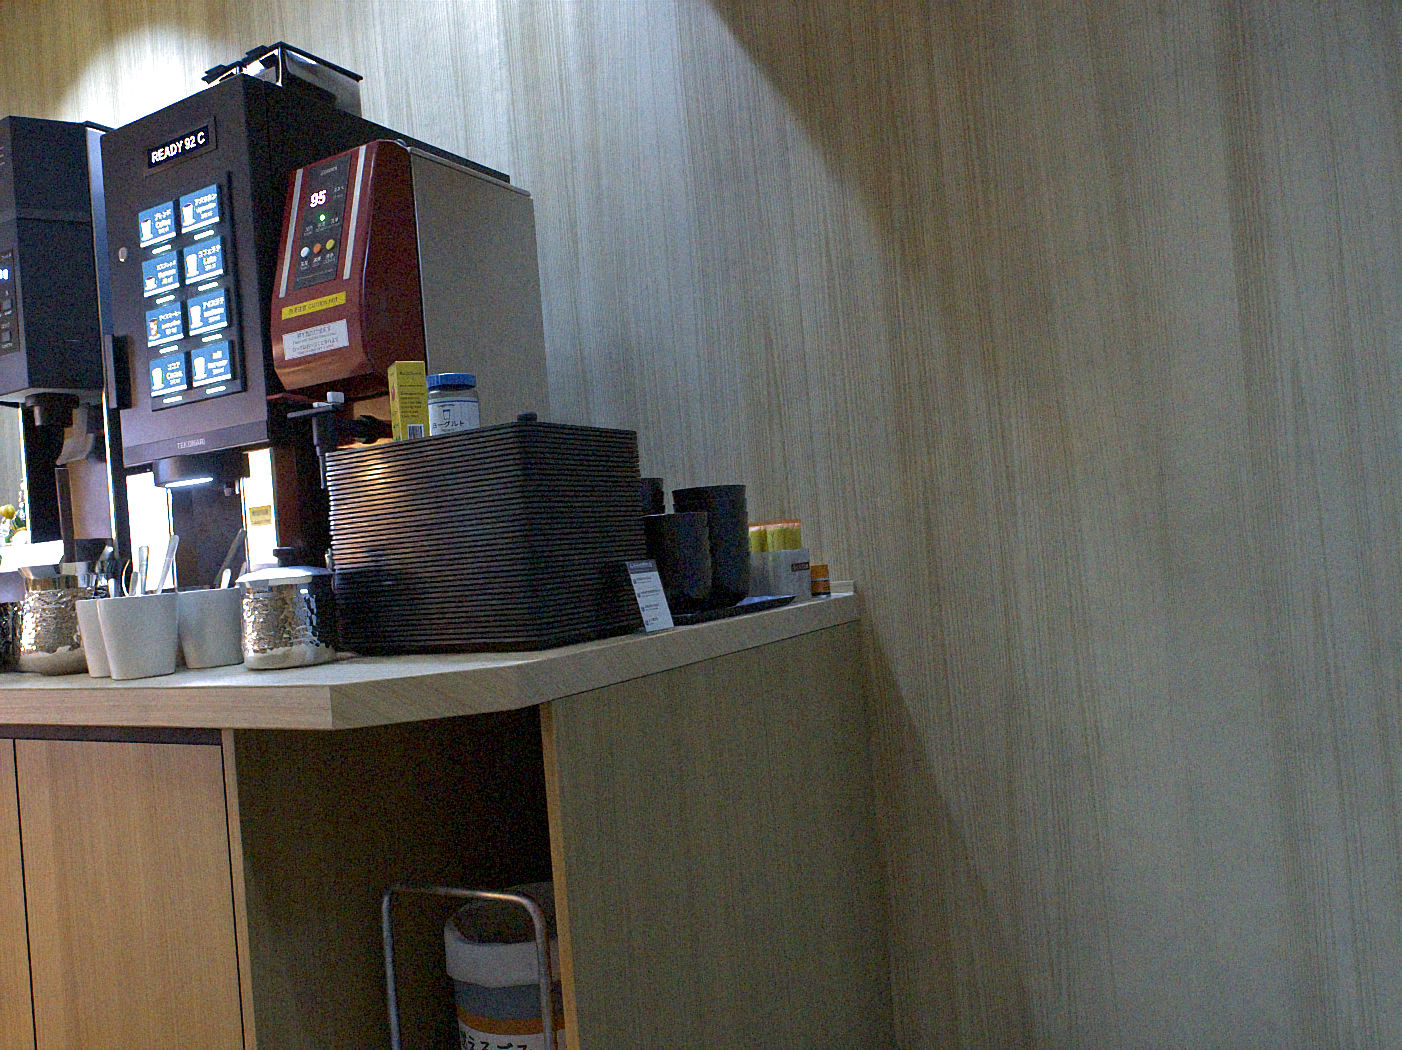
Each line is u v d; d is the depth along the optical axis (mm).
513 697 1078
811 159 1894
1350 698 1508
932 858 1816
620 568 1341
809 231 1899
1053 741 1712
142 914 1243
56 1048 1339
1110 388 1656
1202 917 1610
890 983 1856
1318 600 1525
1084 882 1694
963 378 1769
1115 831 1669
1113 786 1669
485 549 1232
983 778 1770
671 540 1459
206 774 1178
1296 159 1524
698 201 2010
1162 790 1634
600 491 1328
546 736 1132
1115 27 1639
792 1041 1528
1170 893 1632
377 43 2409
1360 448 1495
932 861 1817
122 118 2884
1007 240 1728
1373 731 1496
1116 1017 1675
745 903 1444
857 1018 1726
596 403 2137
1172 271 1608
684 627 1392
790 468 1929
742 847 1450
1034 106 1702
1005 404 1736
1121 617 1657
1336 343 1506
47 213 1807
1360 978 1511
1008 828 1751
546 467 1230
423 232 1590
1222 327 1577
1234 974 1591
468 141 2284
